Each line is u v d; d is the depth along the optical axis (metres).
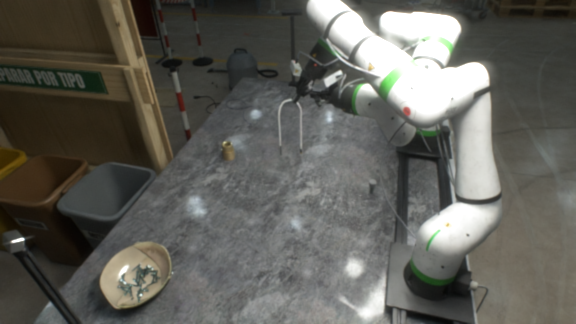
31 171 2.183
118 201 2.258
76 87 1.944
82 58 1.975
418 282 1.094
